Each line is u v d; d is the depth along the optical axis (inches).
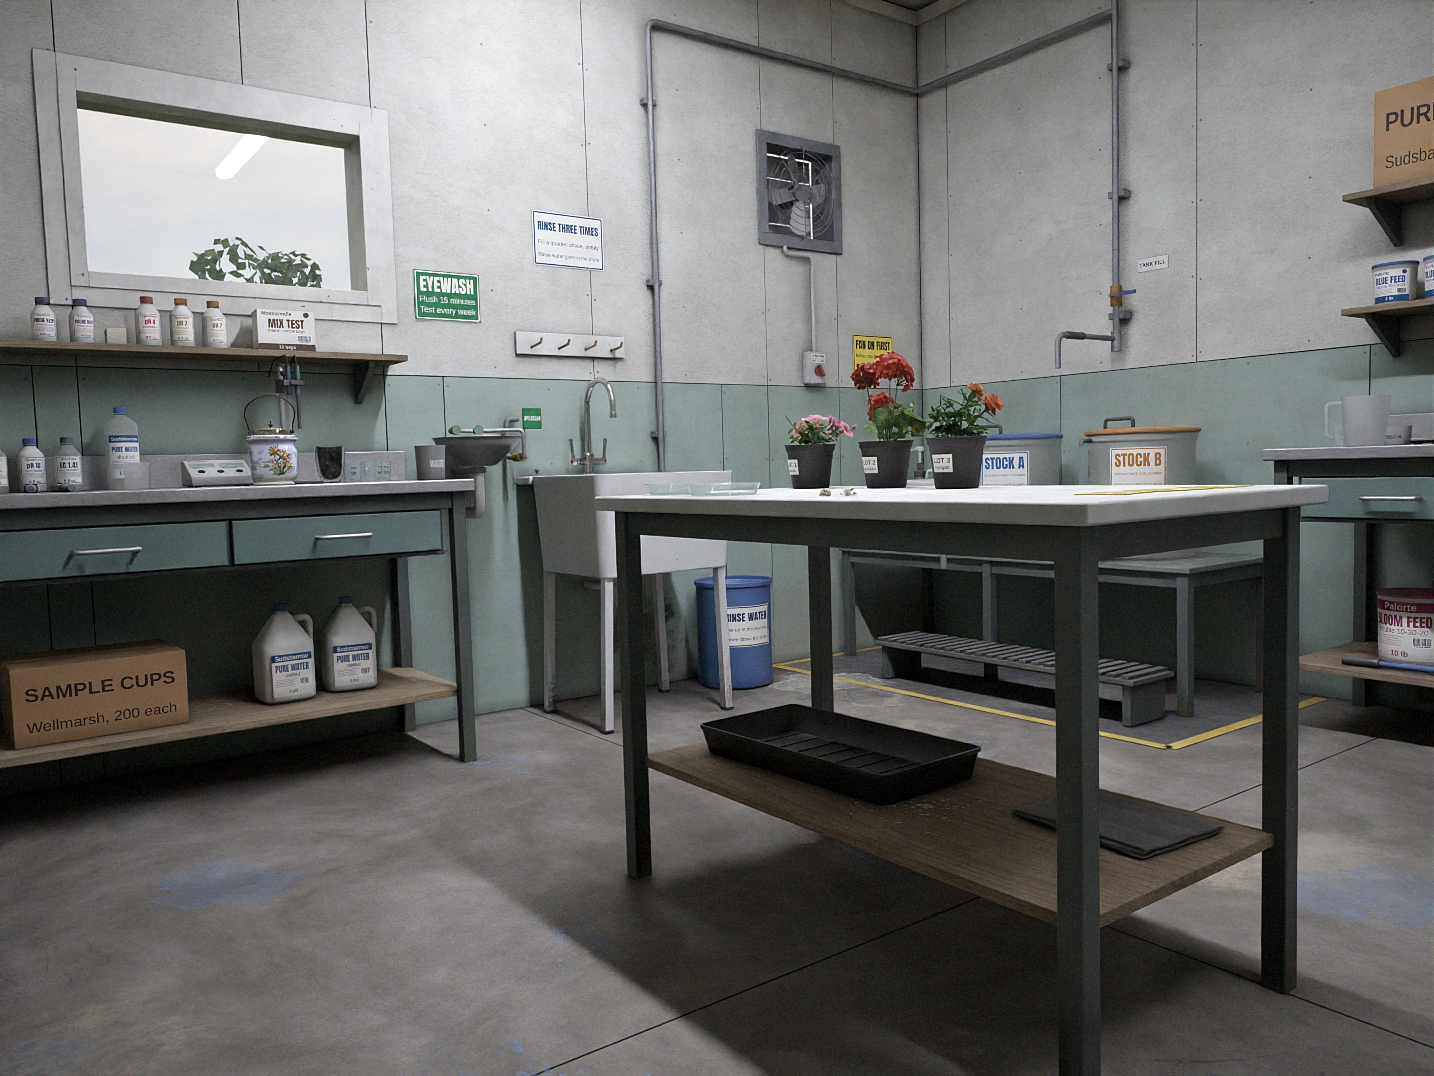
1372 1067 59.35
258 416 133.18
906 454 87.99
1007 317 187.04
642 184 165.24
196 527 108.95
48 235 119.10
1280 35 147.15
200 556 109.28
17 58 117.02
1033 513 53.54
